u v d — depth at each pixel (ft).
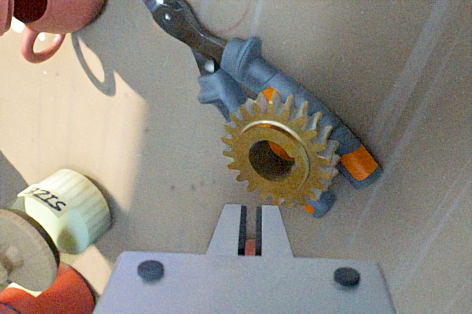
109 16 1.433
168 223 1.691
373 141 1.247
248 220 1.532
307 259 0.480
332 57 1.201
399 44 1.121
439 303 1.363
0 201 2.069
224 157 1.469
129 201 1.729
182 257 0.478
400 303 1.419
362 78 1.191
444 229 1.264
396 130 1.209
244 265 0.469
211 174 1.518
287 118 1.156
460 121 1.135
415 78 1.138
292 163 1.279
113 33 1.452
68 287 1.980
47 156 1.816
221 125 1.425
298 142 1.162
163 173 1.603
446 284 1.329
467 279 1.296
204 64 1.303
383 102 1.194
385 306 0.421
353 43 1.165
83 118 1.654
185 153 1.527
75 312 1.979
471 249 1.256
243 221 0.682
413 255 1.335
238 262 0.473
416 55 1.116
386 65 1.154
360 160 1.221
